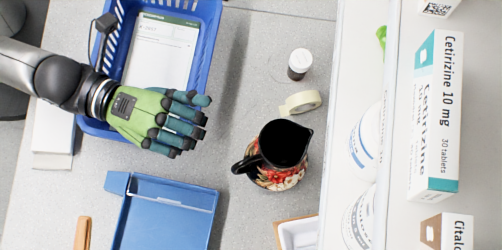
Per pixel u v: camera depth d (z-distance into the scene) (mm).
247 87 1155
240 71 1162
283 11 1193
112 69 1142
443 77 445
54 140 1087
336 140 747
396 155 477
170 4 1183
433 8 491
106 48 1108
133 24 1168
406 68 493
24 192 1090
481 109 489
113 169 1108
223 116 1141
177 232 1078
